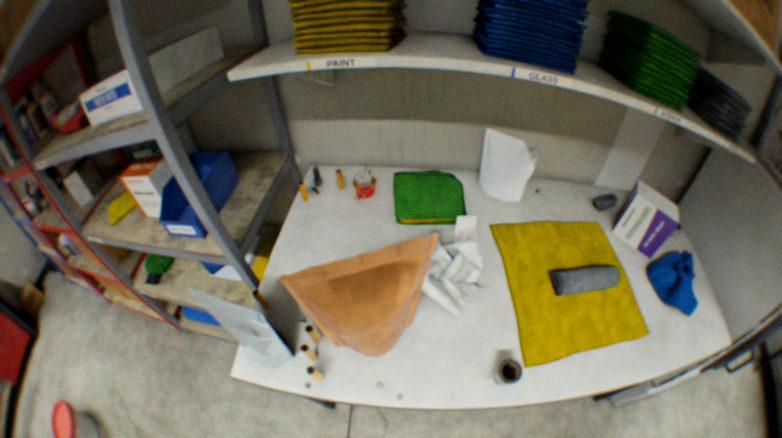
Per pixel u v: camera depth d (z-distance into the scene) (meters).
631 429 0.895
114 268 0.861
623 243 0.701
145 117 0.335
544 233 0.733
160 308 1.157
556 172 0.885
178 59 0.423
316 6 0.381
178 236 0.657
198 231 0.629
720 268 0.542
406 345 0.546
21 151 0.352
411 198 0.773
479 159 0.890
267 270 0.671
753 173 0.372
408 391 0.481
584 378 0.459
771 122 0.337
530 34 0.377
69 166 0.765
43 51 0.282
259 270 0.988
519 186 0.785
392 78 0.717
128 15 0.204
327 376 0.501
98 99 0.343
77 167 0.707
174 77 0.429
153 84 0.305
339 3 0.379
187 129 0.847
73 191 0.715
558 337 0.529
